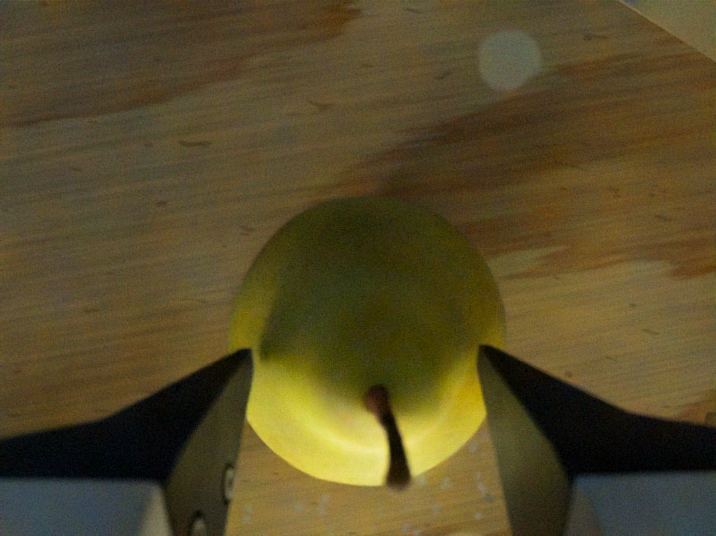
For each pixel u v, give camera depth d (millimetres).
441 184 193
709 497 68
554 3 193
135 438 86
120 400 188
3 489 71
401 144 192
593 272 198
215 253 189
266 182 189
